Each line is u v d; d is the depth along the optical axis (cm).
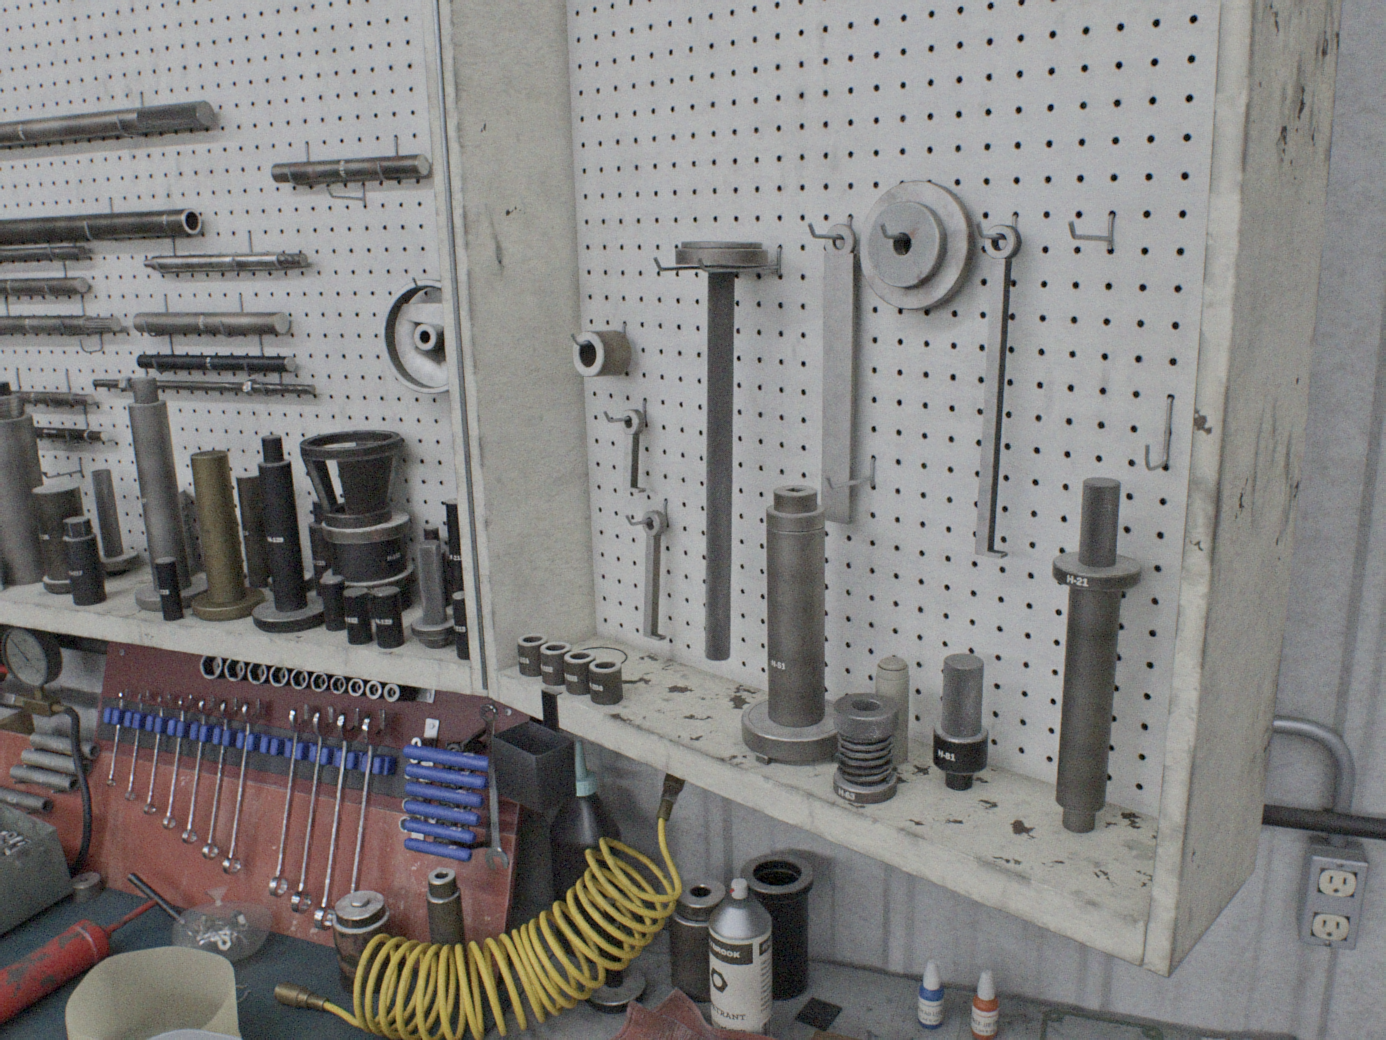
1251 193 63.8
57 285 153.3
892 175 93.7
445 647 129.1
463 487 118.6
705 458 114.5
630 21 109.6
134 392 139.3
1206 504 67.6
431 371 135.3
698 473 115.6
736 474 112.1
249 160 140.5
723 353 102.0
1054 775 94.7
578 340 116.0
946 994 133.9
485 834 140.0
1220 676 72.7
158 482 141.2
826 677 109.5
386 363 140.5
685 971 133.3
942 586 98.5
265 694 154.3
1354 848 114.9
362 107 133.1
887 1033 127.8
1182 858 73.2
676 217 111.0
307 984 137.9
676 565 120.5
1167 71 77.3
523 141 113.8
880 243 91.3
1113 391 84.7
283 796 151.1
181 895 154.6
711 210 107.5
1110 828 87.8
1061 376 87.3
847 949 142.1
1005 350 88.0
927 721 102.4
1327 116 72.3
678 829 146.8
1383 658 111.9
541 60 113.8
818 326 101.9
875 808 92.0
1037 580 92.2
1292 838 119.4
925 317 94.3
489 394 115.6
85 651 171.8
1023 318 88.4
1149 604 86.1
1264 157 64.6
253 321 142.2
